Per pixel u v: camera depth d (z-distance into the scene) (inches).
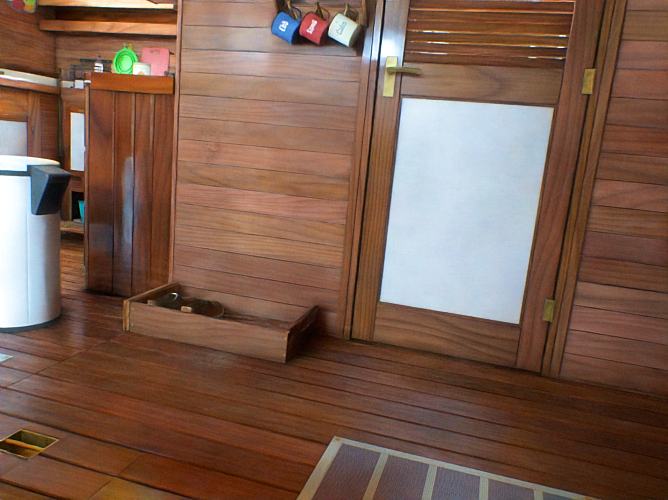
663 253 72.05
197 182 89.72
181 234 92.10
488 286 79.58
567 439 61.33
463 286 80.60
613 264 73.96
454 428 61.16
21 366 66.62
